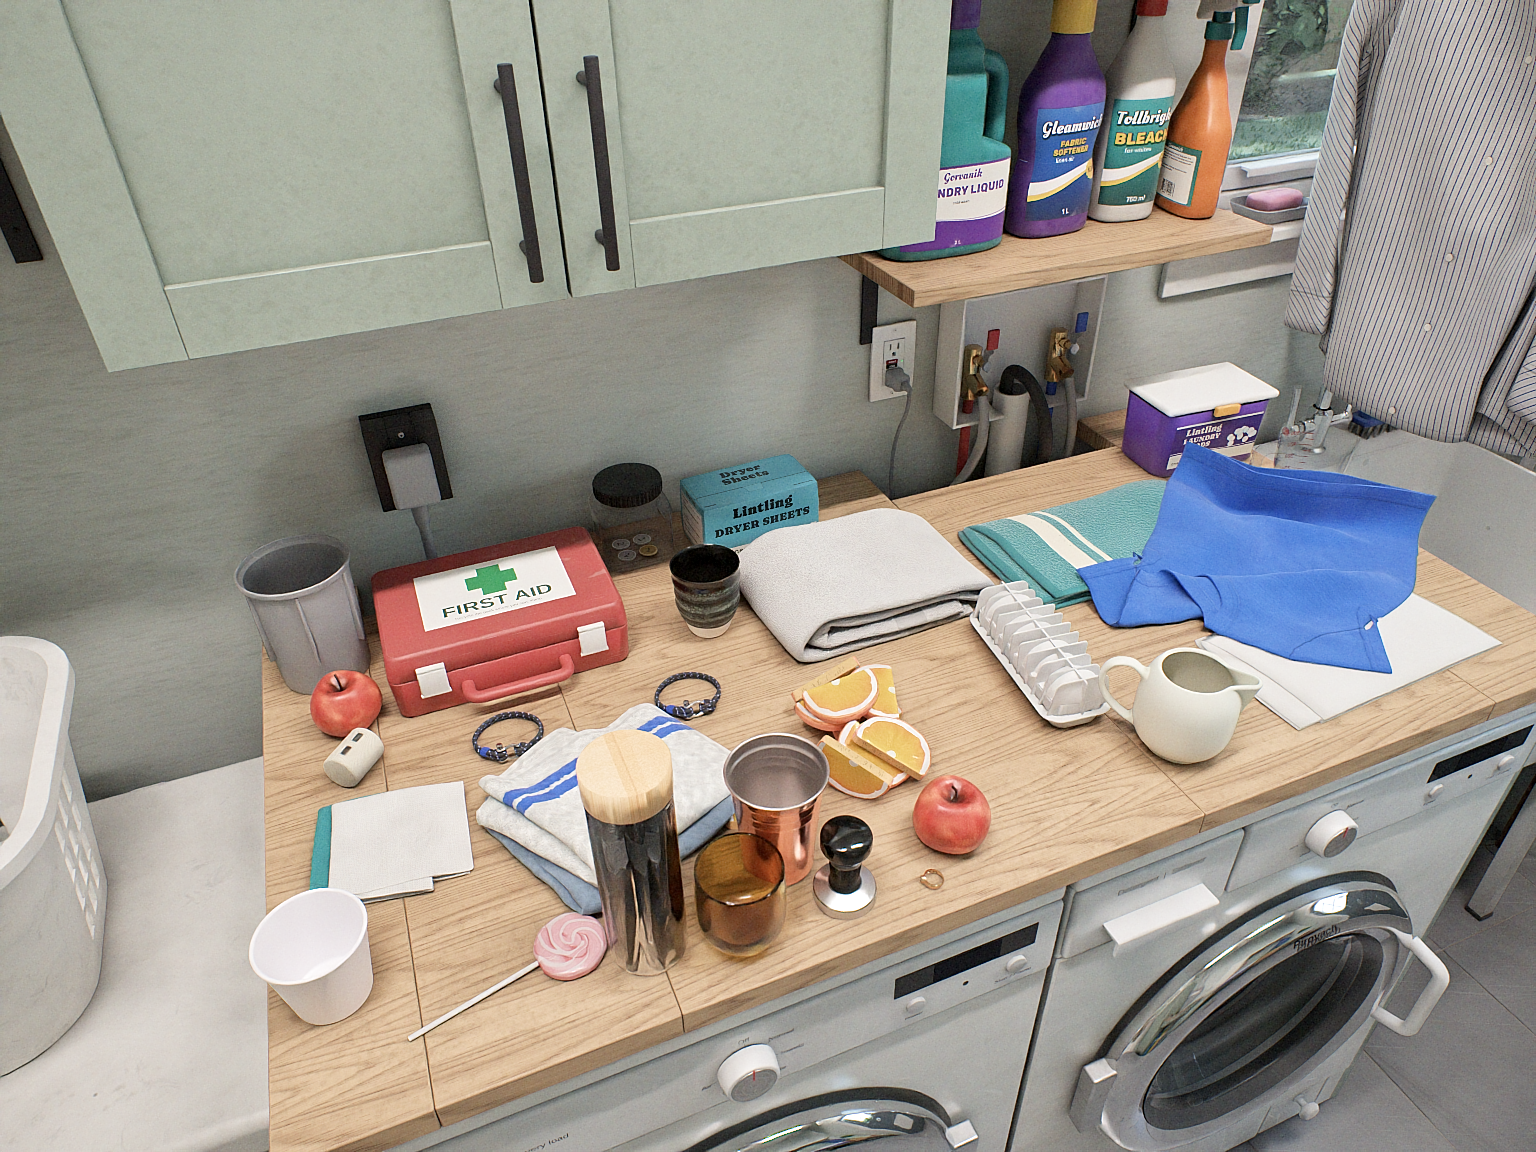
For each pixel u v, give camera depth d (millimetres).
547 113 846
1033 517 1418
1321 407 1808
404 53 791
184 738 1384
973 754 1080
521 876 965
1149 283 1605
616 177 893
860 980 951
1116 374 1680
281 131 787
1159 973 1198
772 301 1373
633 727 1094
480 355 1261
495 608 1166
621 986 869
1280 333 1775
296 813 1035
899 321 1466
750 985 867
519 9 798
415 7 778
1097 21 1338
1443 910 2061
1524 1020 1866
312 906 864
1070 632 1140
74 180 747
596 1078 869
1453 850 1348
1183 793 1029
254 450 1217
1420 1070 1796
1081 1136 1383
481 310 910
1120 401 1716
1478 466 1857
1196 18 1390
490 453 1334
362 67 785
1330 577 1255
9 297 1043
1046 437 1545
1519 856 1930
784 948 895
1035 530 1384
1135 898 1066
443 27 792
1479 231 1334
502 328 1253
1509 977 1937
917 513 1470
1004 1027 1118
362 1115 784
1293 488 1384
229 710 1387
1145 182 1323
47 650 1051
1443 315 1408
